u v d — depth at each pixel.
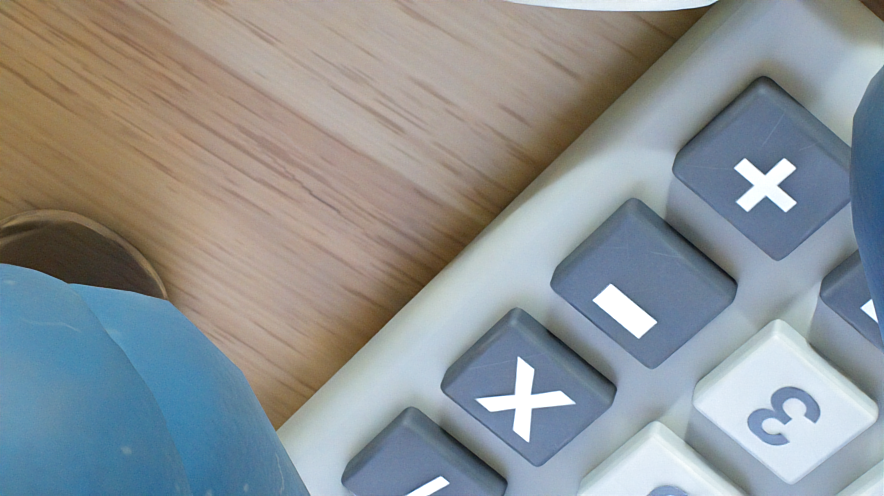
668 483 0.291
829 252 0.269
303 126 0.301
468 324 0.291
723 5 0.259
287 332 0.324
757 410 0.280
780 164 0.259
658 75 0.265
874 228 0.067
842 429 0.278
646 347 0.280
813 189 0.260
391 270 0.311
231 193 0.312
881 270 0.068
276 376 0.330
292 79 0.297
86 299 0.072
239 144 0.306
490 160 0.295
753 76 0.258
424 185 0.301
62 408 0.065
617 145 0.269
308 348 0.325
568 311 0.285
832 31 0.252
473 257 0.288
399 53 0.289
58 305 0.069
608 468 0.294
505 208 0.292
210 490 0.070
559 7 0.253
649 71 0.271
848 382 0.277
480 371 0.289
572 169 0.274
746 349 0.278
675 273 0.272
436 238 0.305
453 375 0.292
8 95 0.314
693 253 0.272
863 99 0.069
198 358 0.071
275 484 0.074
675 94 0.263
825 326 0.275
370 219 0.307
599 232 0.273
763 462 0.285
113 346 0.069
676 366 0.285
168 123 0.308
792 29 0.254
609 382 0.289
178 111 0.306
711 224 0.272
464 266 0.289
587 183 0.273
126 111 0.309
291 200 0.309
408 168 0.300
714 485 0.290
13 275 0.071
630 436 0.294
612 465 0.293
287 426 0.323
